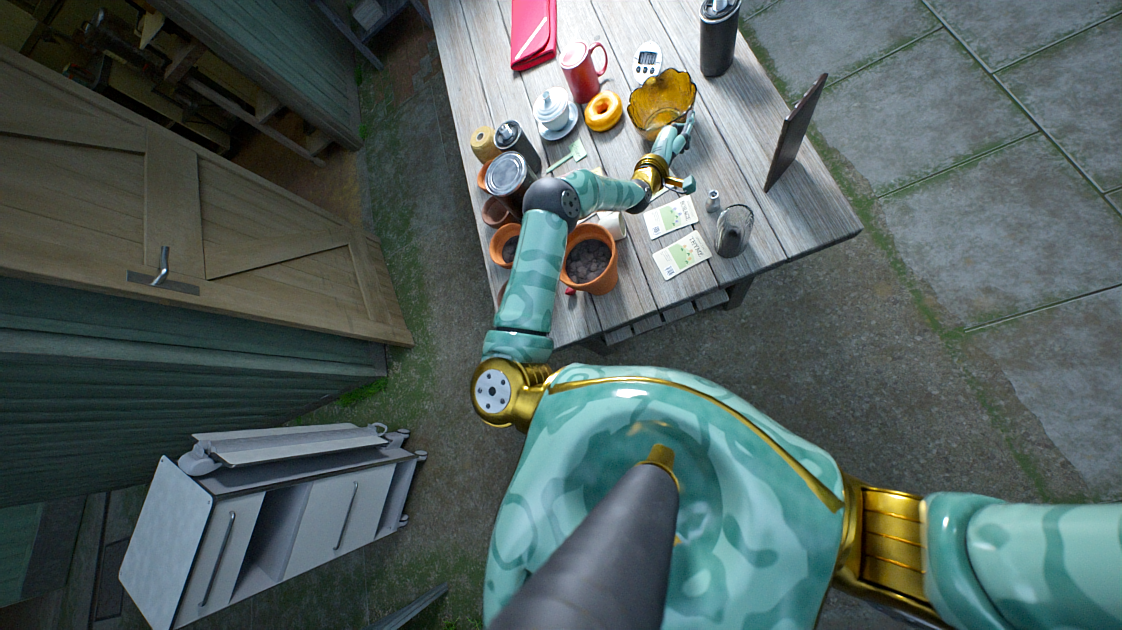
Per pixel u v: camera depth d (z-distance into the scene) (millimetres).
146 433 1780
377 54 2723
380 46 2730
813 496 200
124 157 1167
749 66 686
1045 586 137
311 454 1221
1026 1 1162
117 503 2986
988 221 1094
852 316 1185
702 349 1355
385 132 2476
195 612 985
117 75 2674
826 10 1417
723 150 674
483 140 813
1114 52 1054
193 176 1333
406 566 1702
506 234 743
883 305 1157
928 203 1163
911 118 1229
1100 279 975
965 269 1093
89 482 2358
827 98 1353
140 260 1041
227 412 1828
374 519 1519
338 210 2519
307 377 1683
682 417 223
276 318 1303
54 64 2788
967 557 165
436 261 2025
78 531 3176
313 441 1319
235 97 3344
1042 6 1143
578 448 240
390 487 1690
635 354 1456
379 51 2722
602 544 102
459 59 1052
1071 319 983
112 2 2570
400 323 1972
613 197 437
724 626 184
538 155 822
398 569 1717
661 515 149
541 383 327
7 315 908
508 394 311
